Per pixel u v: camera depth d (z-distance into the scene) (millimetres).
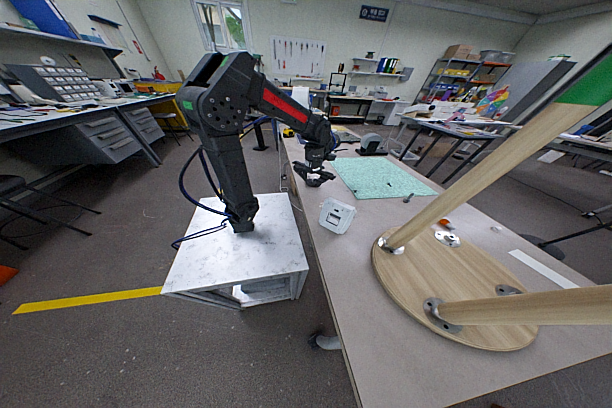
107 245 1057
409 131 4330
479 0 3230
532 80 3553
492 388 222
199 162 2101
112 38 2146
